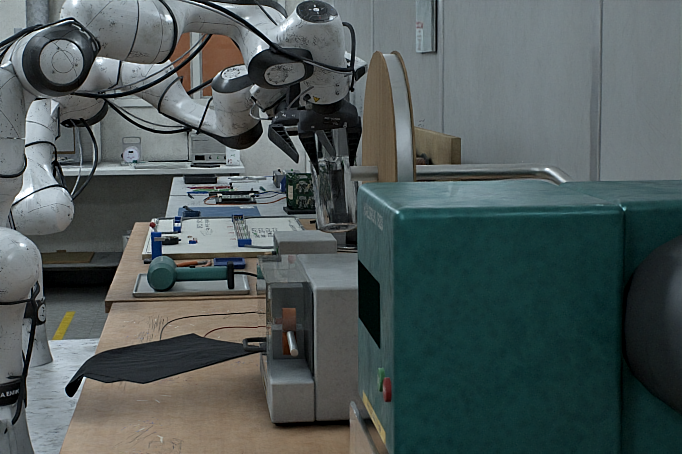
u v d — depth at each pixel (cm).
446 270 83.3
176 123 855.5
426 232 82.9
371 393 95.3
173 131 304.9
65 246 856.5
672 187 95.7
